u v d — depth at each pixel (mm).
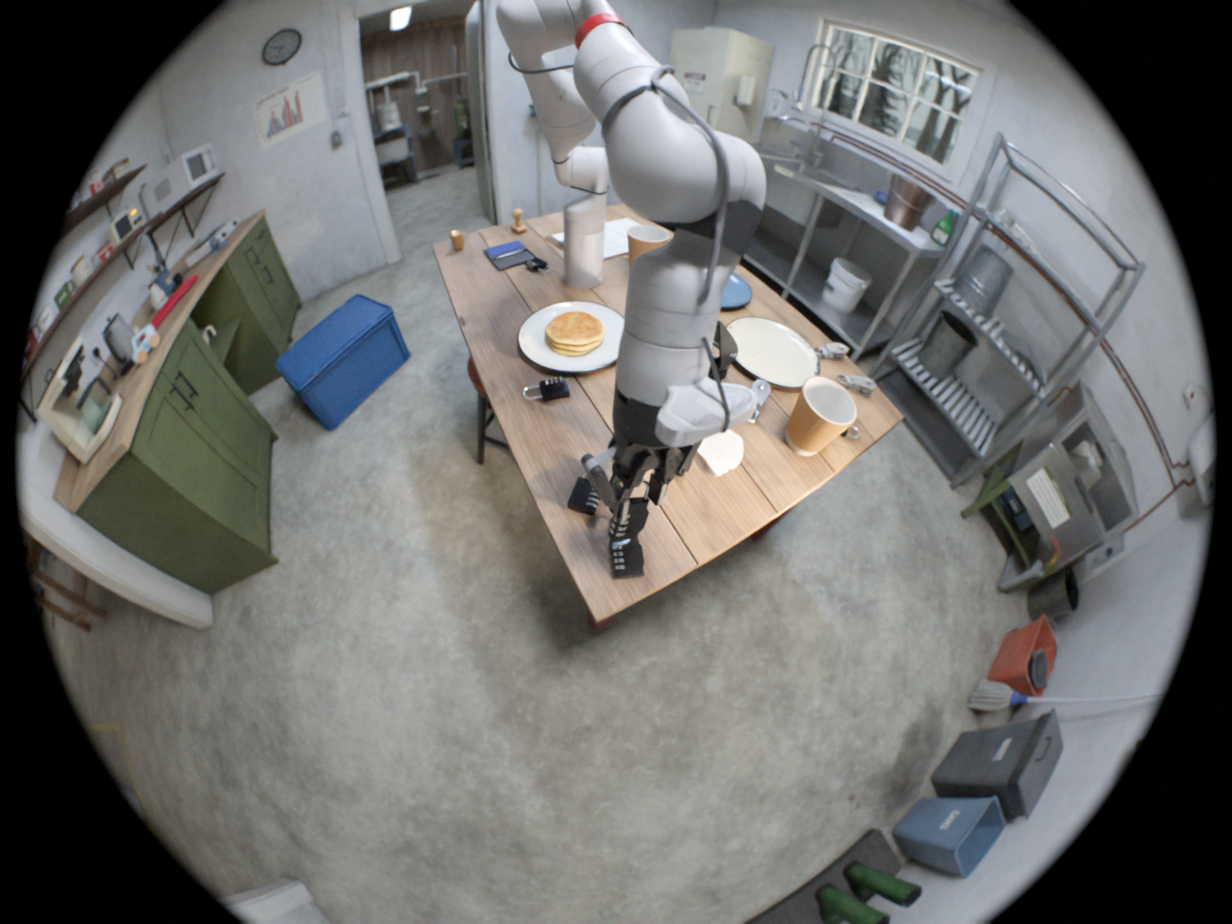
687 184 164
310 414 1495
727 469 560
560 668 1032
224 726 607
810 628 1123
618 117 170
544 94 312
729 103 1745
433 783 758
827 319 1822
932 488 1483
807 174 1776
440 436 1472
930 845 384
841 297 1812
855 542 1313
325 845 475
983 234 1064
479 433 1264
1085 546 655
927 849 388
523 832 702
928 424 1730
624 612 1147
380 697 893
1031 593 1082
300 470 1320
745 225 202
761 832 706
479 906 483
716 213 192
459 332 1843
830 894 428
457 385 1632
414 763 786
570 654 1060
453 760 818
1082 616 702
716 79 1602
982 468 1591
